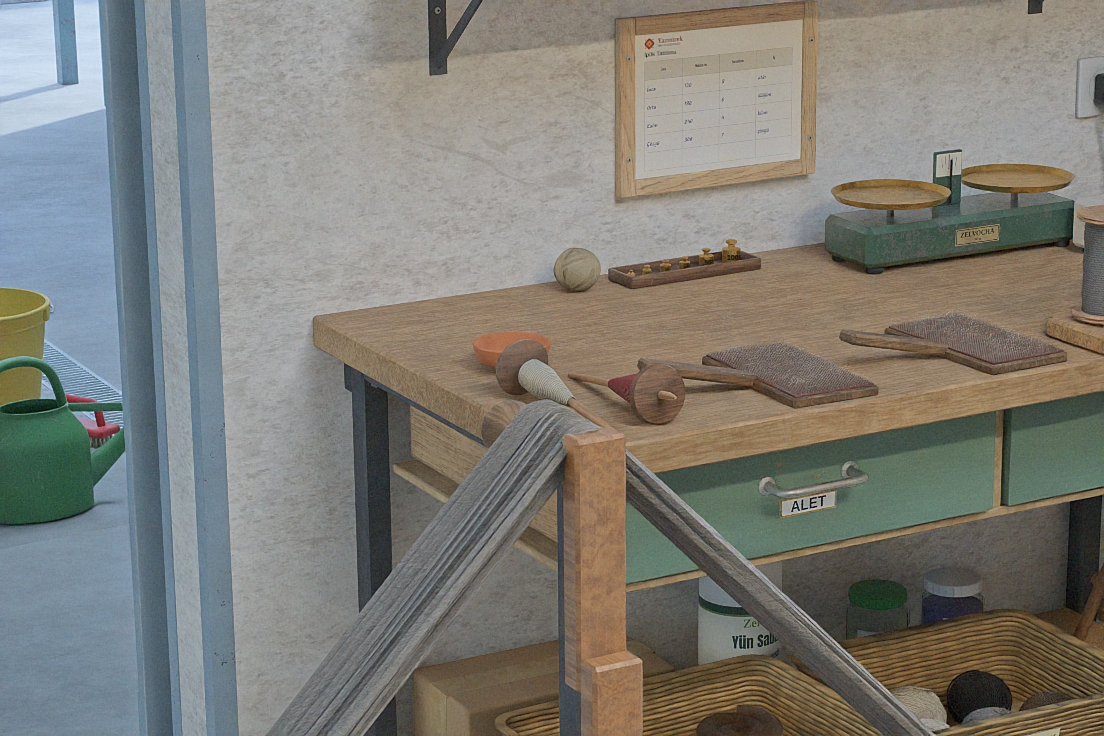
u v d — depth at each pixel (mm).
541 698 3397
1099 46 3843
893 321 3287
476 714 3357
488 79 3385
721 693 3490
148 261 3386
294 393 3358
